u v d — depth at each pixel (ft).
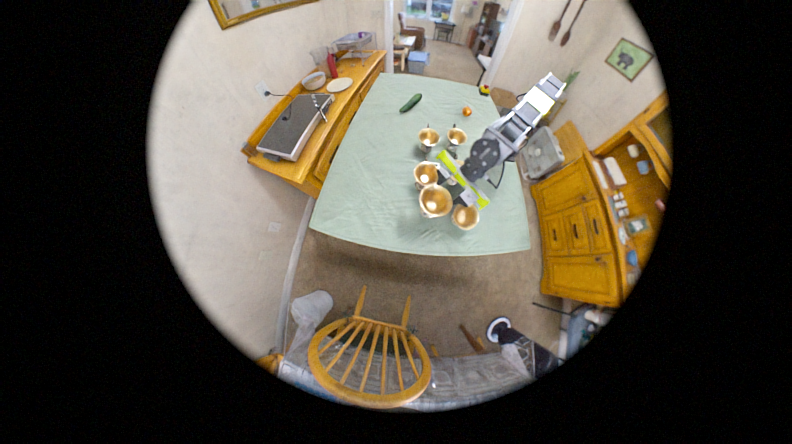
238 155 1.419
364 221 1.495
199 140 0.749
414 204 1.655
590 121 2.717
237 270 1.016
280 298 1.732
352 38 3.482
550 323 1.444
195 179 0.687
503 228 1.476
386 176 1.845
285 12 1.493
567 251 2.050
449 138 2.077
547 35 2.691
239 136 1.413
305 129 1.781
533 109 0.873
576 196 2.356
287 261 2.359
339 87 2.665
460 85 3.334
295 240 2.798
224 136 1.140
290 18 1.669
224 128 1.125
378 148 2.089
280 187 2.453
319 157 2.053
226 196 1.164
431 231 1.476
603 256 1.054
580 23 1.813
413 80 3.288
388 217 1.546
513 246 1.327
